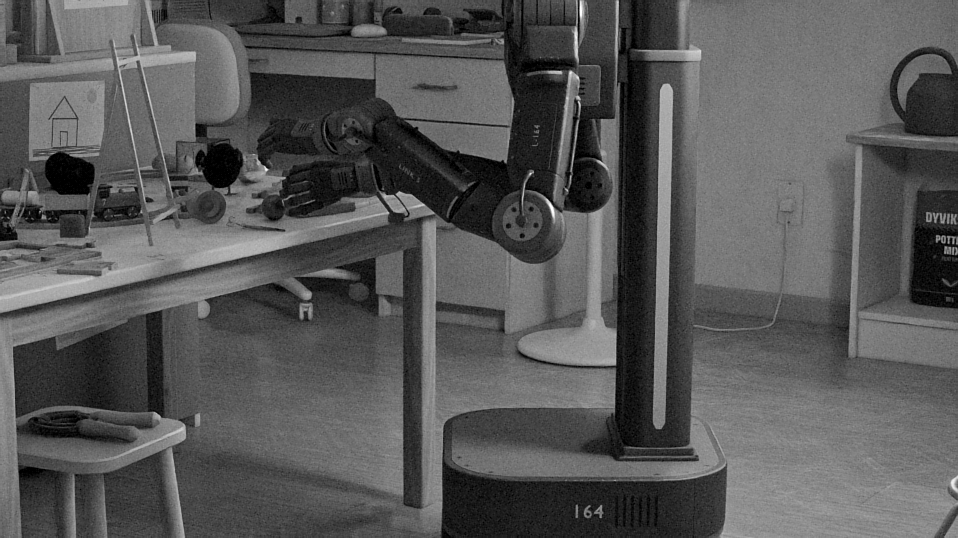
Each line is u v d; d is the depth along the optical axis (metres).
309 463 4.028
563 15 2.875
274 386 4.668
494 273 5.227
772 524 3.639
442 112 5.242
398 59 5.292
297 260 3.352
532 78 2.872
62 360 3.916
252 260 3.249
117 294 2.980
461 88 5.201
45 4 3.897
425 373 3.695
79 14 3.982
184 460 4.036
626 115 3.103
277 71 5.524
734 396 4.599
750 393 4.627
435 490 3.850
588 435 3.280
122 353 4.066
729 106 5.462
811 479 3.928
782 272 5.447
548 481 3.030
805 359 4.976
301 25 5.693
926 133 4.896
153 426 3.063
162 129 4.105
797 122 5.361
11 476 2.805
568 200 3.332
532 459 3.136
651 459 3.127
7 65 3.827
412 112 5.292
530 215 2.831
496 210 2.846
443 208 2.889
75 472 2.891
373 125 2.923
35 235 3.202
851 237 5.324
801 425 4.341
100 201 3.277
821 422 4.366
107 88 3.952
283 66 5.510
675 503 3.041
